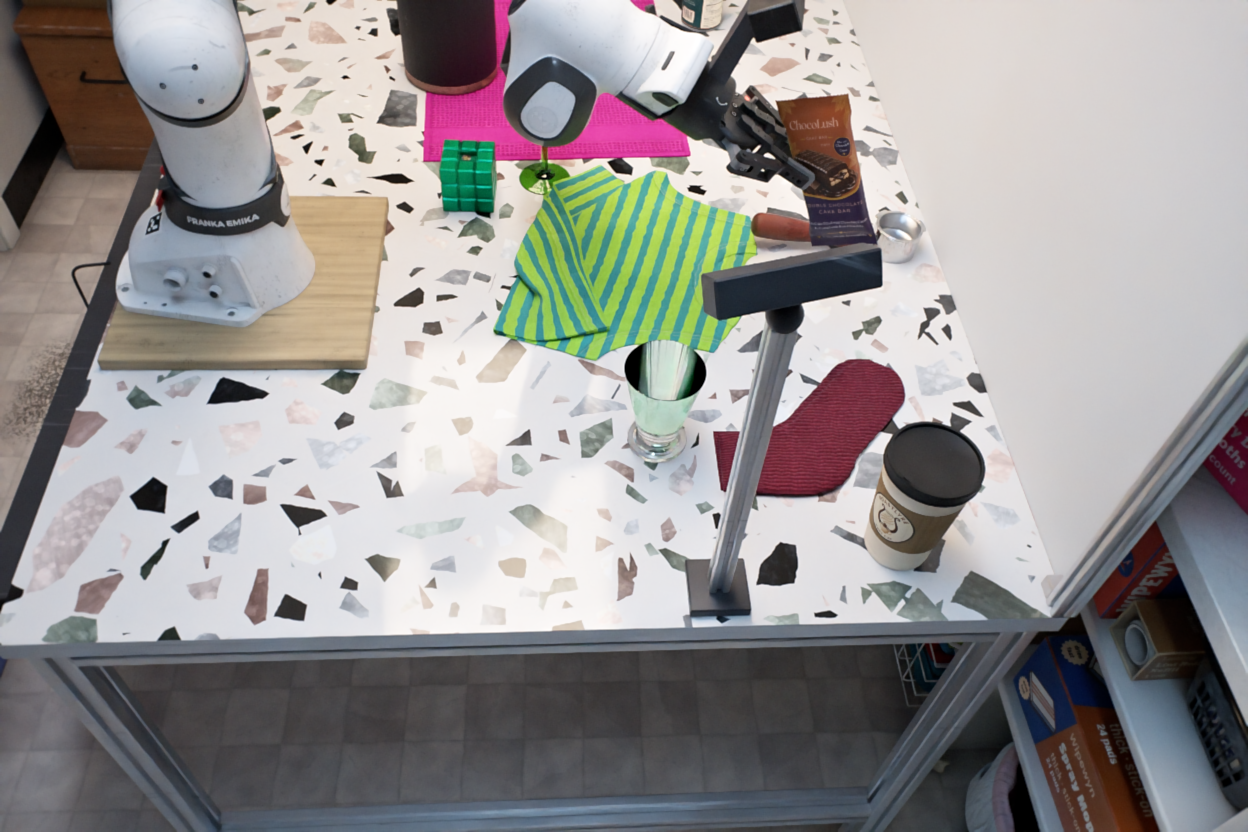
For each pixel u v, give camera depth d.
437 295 1.257
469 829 1.444
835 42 1.683
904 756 1.356
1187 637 1.084
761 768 1.748
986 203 1.206
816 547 1.056
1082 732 1.222
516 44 1.022
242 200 1.100
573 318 1.239
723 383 1.193
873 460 1.133
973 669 1.134
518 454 1.110
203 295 1.183
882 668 1.880
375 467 1.087
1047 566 1.058
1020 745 1.340
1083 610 1.180
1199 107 0.816
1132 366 0.910
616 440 1.130
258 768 1.698
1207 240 0.807
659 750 1.757
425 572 1.011
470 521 1.051
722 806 1.493
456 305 1.248
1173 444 0.823
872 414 1.164
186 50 0.891
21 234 2.472
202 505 1.045
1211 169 0.802
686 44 0.982
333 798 1.675
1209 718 1.049
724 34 1.679
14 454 2.067
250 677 1.797
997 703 1.645
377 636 0.968
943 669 1.729
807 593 1.021
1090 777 1.206
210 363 1.150
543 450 1.115
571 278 1.283
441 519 1.051
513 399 1.158
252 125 1.052
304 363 1.159
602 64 1.011
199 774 1.687
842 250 0.701
